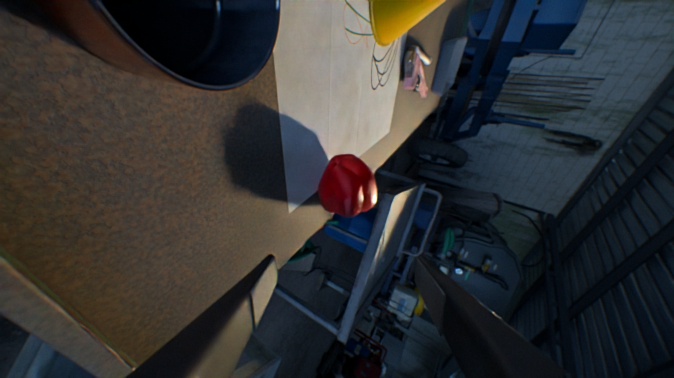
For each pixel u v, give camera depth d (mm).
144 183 137
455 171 6675
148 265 155
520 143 5566
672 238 2788
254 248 246
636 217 3514
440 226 3751
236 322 88
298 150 256
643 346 2606
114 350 134
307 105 243
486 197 6189
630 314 2912
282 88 205
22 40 87
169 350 70
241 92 172
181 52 127
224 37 137
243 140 188
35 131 97
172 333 191
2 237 98
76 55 99
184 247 174
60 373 628
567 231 5309
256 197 223
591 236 4336
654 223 3133
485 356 70
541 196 5842
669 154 3424
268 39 121
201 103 150
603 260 3766
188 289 190
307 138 263
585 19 4206
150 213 146
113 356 133
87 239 123
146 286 159
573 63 4527
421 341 11372
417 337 11394
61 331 108
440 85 744
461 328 83
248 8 125
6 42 84
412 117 678
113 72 111
